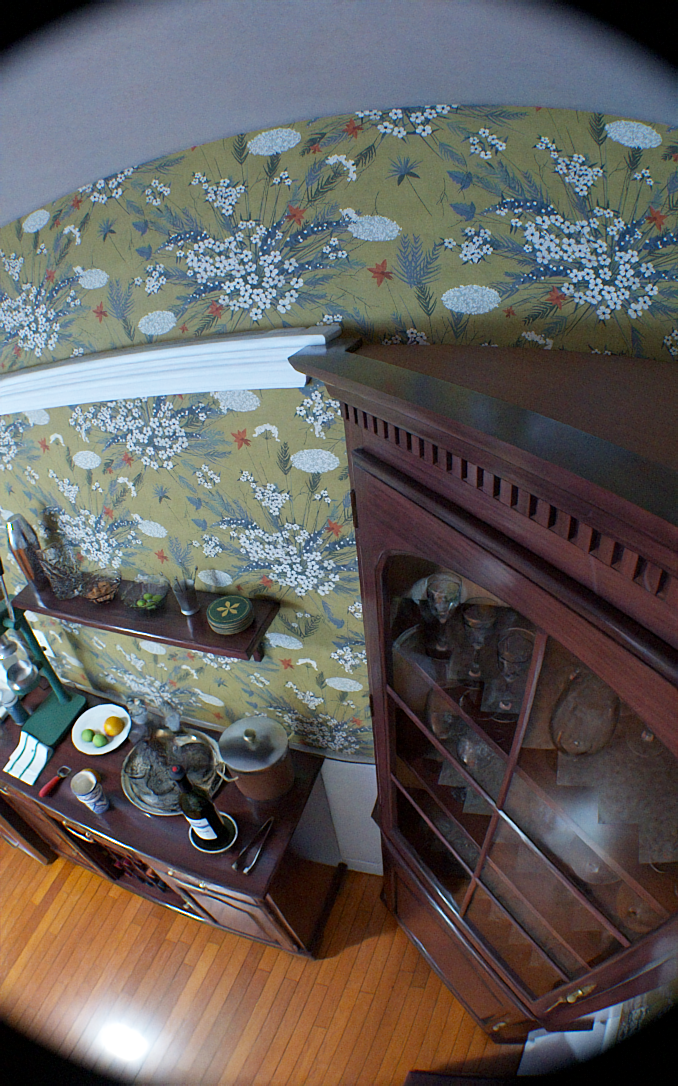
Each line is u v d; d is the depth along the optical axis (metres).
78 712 1.527
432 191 0.636
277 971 1.462
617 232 0.576
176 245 0.790
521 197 0.599
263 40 0.298
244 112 0.533
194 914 1.600
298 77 0.416
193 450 1.009
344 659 1.185
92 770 1.315
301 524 1.023
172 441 1.013
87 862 1.663
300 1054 1.126
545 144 0.539
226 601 1.109
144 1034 1.161
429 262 0.699
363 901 1.720
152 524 1.150
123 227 0.792
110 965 1.436
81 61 0.250
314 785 1.376
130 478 1.099
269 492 1.006
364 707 1.257
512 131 0.544
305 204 0.699
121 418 1.022
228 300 0.823
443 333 0.752
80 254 0.843
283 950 1.505
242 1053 1.126
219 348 0.786
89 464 1.118
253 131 0.645
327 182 0.670
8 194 0.606
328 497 0.972
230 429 0.959
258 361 0.811
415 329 0.763
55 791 1.270
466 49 0.328
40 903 1.657
